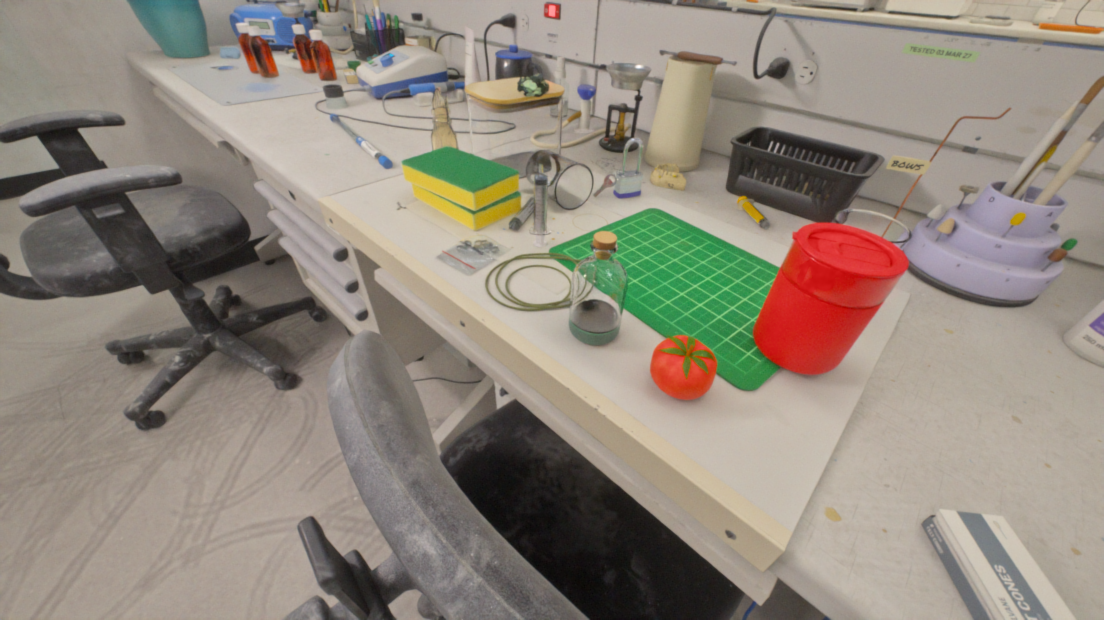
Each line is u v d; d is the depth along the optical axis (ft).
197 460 3.971
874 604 0.876
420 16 4.008
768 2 9.943
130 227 3.081
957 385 1.346
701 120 2.444
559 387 1.284
